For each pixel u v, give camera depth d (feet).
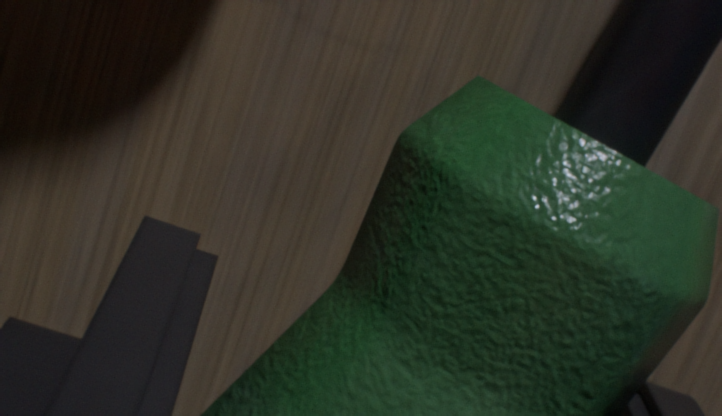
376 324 0.282
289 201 0.361
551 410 0.270
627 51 0.283
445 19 0.344
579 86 0.291
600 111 0.284
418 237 0.278
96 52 0.353
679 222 0.265
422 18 0.344
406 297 0.276
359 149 0.356
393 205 0.291
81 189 0.364
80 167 0.362
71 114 0.358
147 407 0.232
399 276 0.281
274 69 0.351
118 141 0.359
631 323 0.264
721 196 0.353
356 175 0.358
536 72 0.346
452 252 0.265
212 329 0.373
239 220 0.364
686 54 0.280
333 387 0.280
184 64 0.352
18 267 0.372
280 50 0.349
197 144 0.358
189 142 0.358
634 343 0.265
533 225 0.259
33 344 0.282
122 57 0.353
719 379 0.368
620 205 0.263
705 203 0.282
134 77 0.354
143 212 0.365
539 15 0.342
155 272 0.283
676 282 0.265
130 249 0.291
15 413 0.253
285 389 0.292
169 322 0.261
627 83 0.281
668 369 0.368
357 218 0.361
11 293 0.374
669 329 0.287
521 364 0.268
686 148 0.349
